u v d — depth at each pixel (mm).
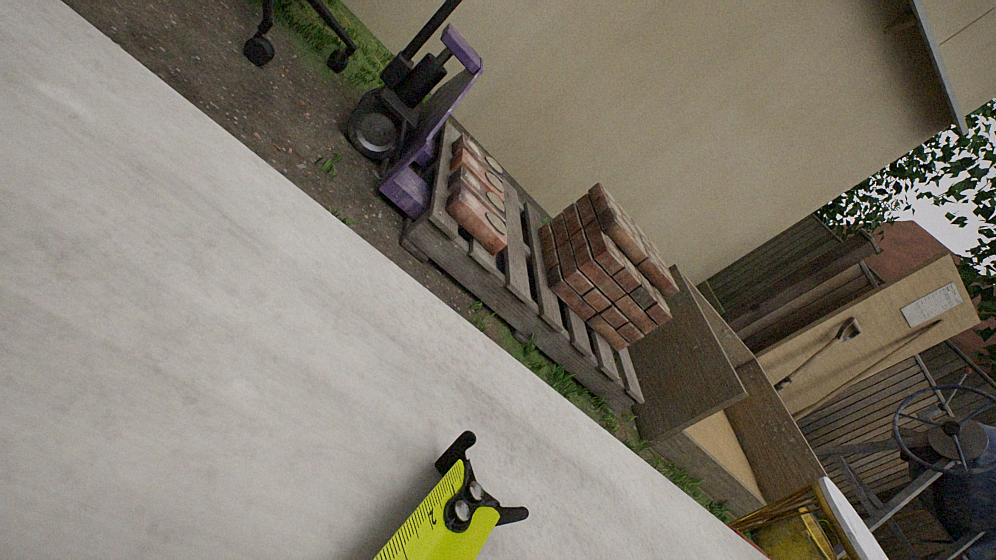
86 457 74
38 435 71
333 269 142
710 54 2619
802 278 2955
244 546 83
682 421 2049
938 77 2651
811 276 2932
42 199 91
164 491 79
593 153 2911
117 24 1137
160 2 1309
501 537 132
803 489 1484
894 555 3988
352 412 118
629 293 1900
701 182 3036
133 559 71
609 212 1897
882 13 2531
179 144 125
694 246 3299
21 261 82
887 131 2886
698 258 3354
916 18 2476
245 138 1257
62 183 96
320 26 2049
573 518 163
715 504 2314
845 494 4277
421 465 125
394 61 1566
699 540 232
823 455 3145
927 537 3914
